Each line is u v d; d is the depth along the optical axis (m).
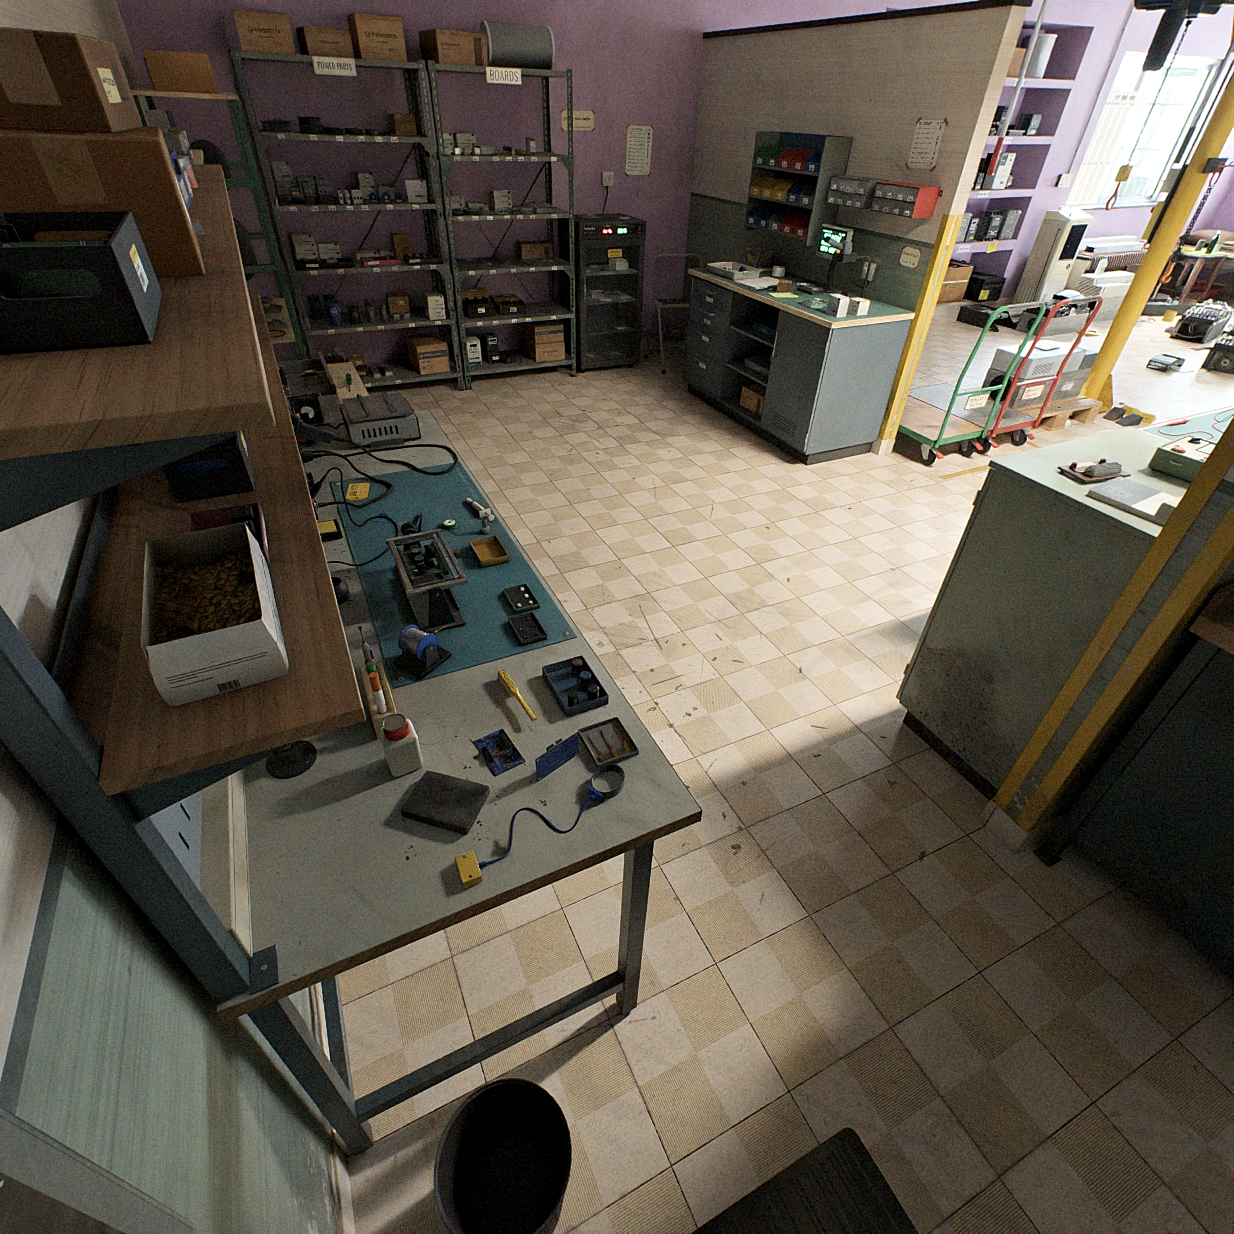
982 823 2.056
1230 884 1.535
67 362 0.529
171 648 0.642
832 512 3.631
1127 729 1.756
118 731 0.646
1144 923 1.823
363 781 1.142
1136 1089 1.514
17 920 0.531
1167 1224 1.336
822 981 1.673
